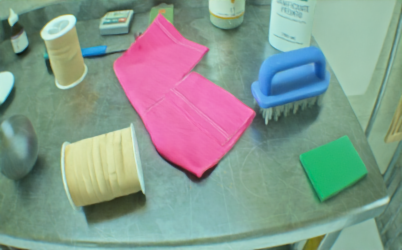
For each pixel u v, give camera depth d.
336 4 0.650
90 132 0.445
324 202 0.346
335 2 0.646
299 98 0.433
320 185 0.354
